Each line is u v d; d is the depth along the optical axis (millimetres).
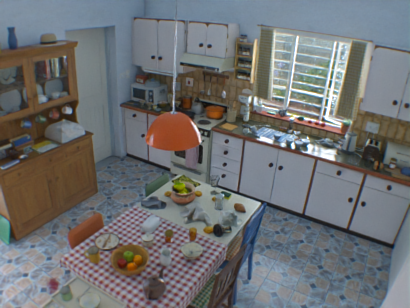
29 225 3426
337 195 3606
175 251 2328
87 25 3885
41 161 3366
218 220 2685
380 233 3482
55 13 3436
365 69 3464
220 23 3849
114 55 4493
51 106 3494
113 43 4421
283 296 2899
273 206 4187
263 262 3297
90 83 4472
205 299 2272
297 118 4186
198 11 4262
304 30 3580
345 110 3718
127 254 2178
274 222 3912
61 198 3755
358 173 3384
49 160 3458
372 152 3416
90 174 4085
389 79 3089
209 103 4631
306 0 3510
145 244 2313
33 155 3306
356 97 3546
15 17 3037
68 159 3705
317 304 2814
